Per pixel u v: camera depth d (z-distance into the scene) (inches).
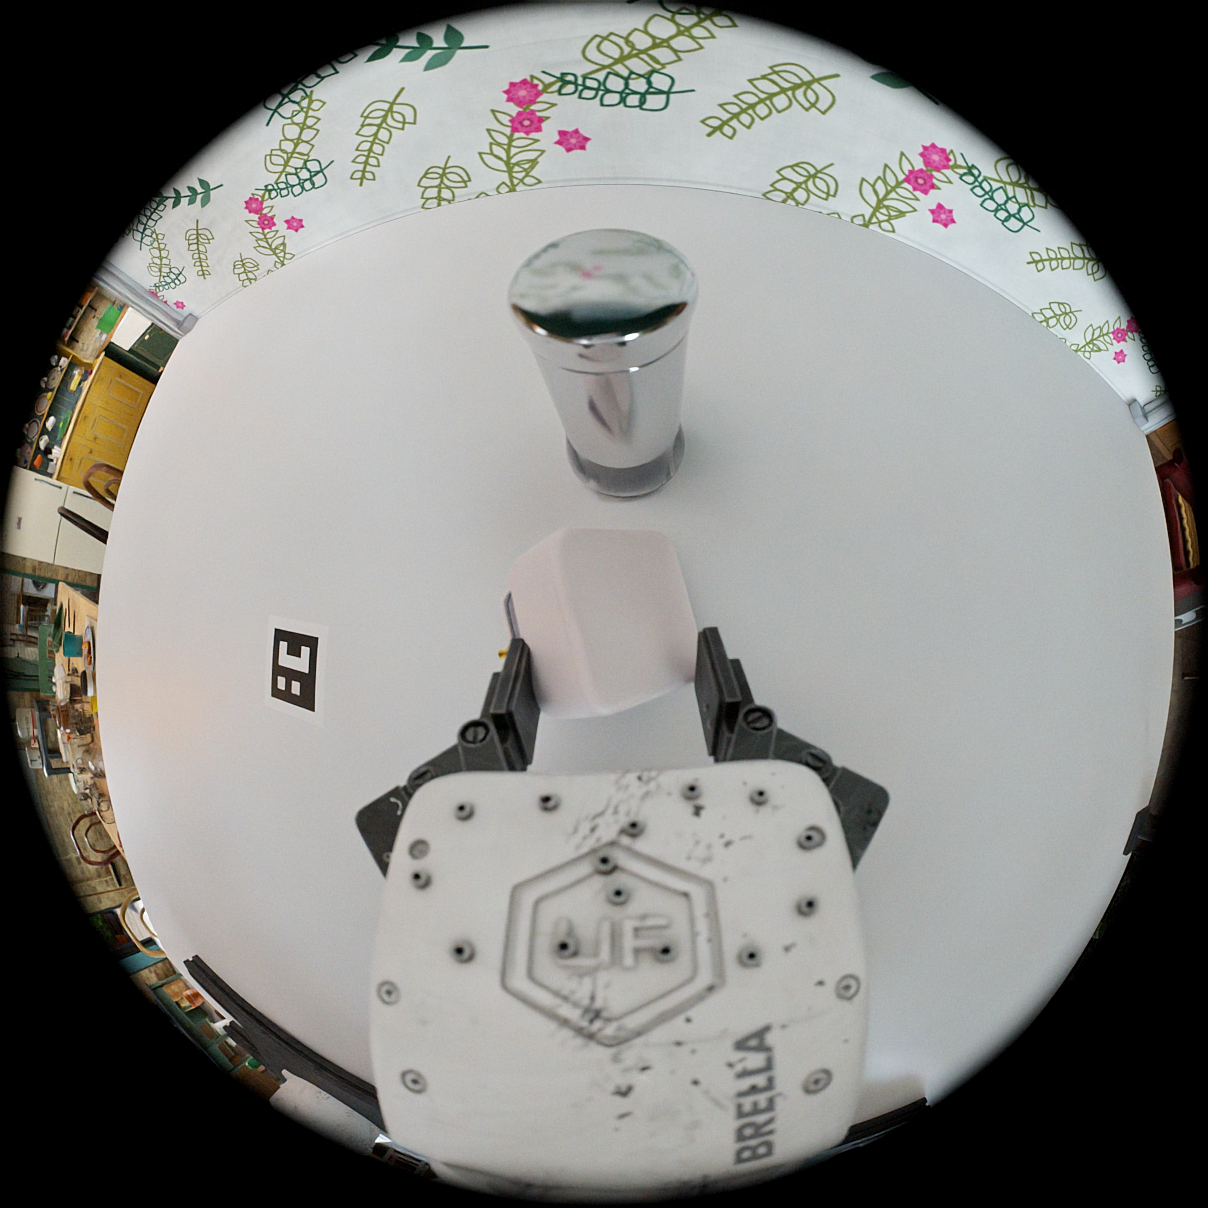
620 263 3.73
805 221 9.17
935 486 7.94
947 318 8.27
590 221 9.91
